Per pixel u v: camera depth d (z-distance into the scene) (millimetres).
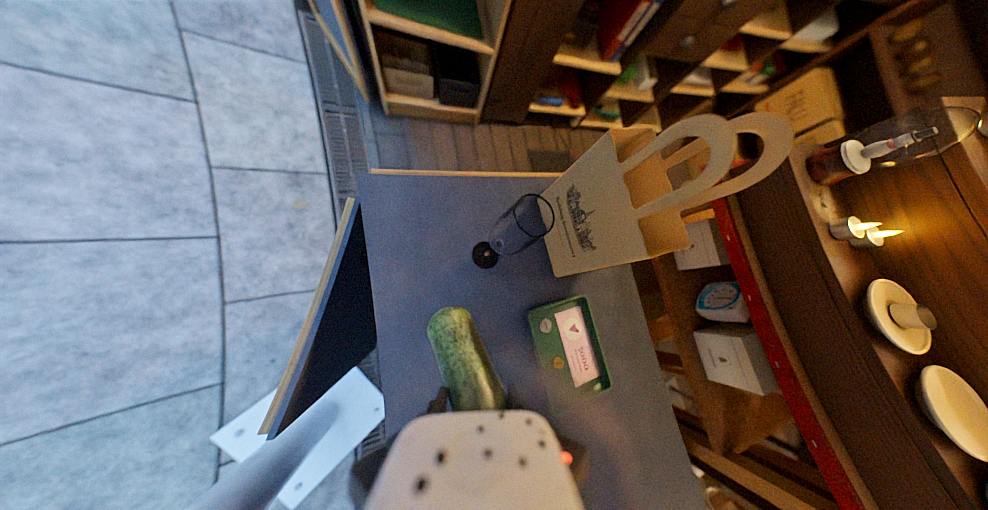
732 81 1713
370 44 997
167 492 887
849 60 1705
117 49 1049
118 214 958
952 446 409
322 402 1001
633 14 1188
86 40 1031
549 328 465
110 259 932
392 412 355
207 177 1046
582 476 149
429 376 380
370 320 817
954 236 421
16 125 943
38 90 972
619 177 308
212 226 1021
